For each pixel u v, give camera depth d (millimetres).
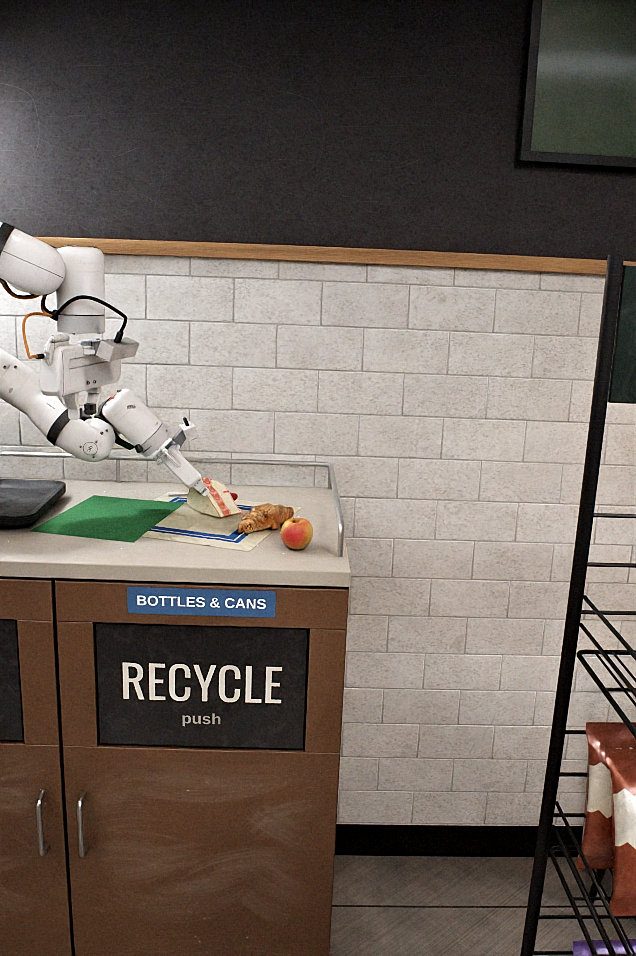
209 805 1570
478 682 2184
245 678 1513
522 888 2190
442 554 2095
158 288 1922
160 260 1907
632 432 2031
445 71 1823
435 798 2266
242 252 1894
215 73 1813
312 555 1538
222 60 1807
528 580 2119
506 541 2093
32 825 1573
